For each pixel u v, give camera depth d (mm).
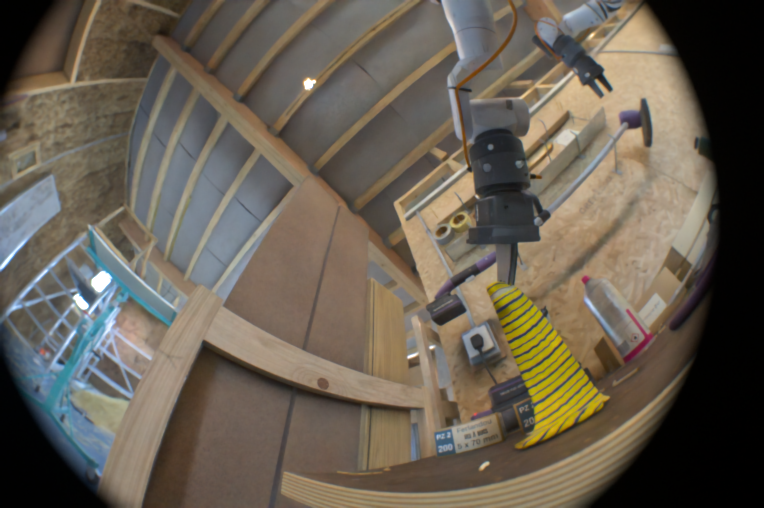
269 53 1515
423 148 1842
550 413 87
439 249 1028
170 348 158
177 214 2480
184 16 1264
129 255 3131
